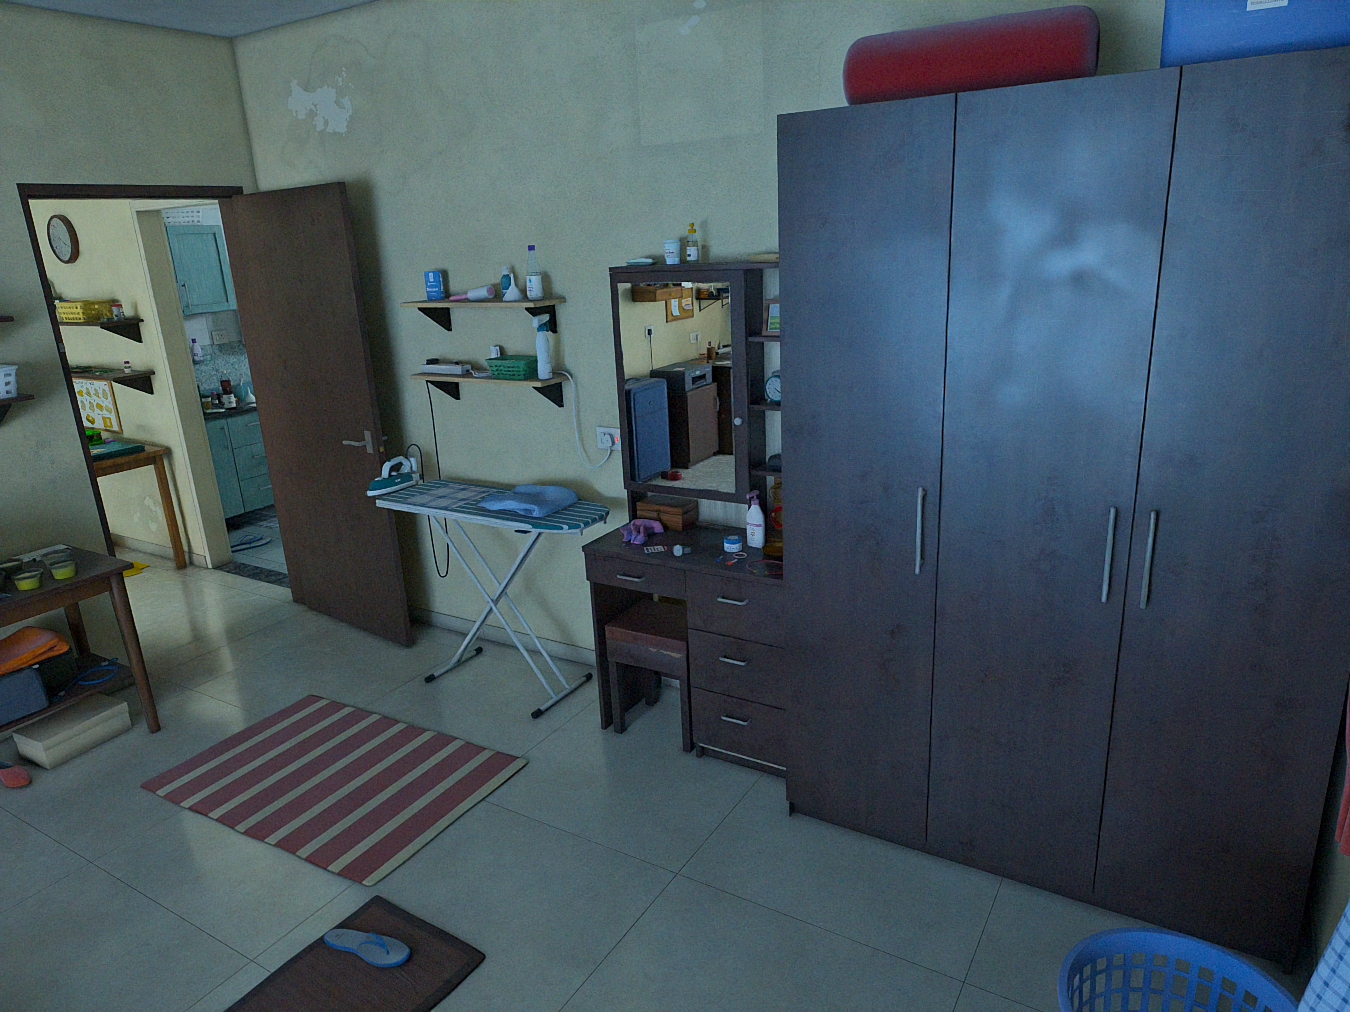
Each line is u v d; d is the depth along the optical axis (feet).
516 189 11.488
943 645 8.000
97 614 12.770
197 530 17.872
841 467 8.042
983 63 7.100
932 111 6.834
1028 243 6.737
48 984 7.835
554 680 12.740
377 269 13.201
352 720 11.881
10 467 11.643
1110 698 7.354
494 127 11.401
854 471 7.987
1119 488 6.876
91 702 11.970
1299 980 7.227
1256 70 5.755
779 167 7.580
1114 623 7.173
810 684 8.860
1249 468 6.385
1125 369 6.629
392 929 8.217
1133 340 6.549
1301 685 6.595
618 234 10.877
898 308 7.382
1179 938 5.522
